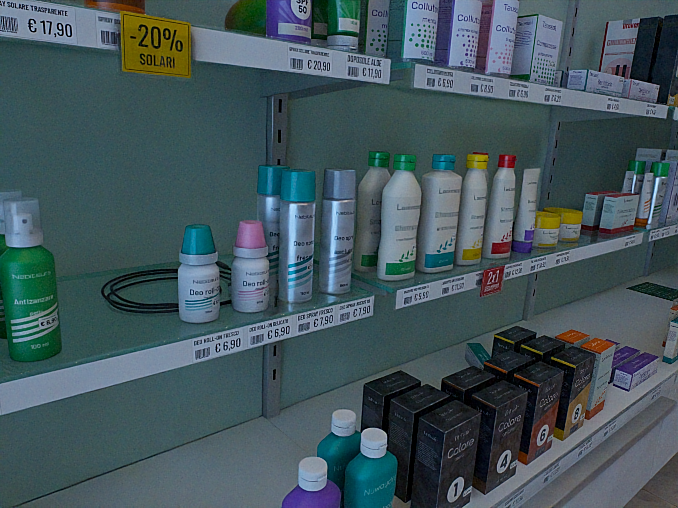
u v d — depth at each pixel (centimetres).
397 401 79.8
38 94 66.6
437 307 132.4
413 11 70.1
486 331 150.4
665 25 128.0
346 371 115.7
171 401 88.9
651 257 220.3
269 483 83.6
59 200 70.9
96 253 75.6
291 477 85.3
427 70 69.2
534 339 106.6
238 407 98.5
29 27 40.1
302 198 63.7
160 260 82.1
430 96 113.5
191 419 92.3
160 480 83.0
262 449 92.2
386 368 124.6
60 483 79.7
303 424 100.4
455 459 75.8
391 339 123.4
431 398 81.2
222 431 96.8
